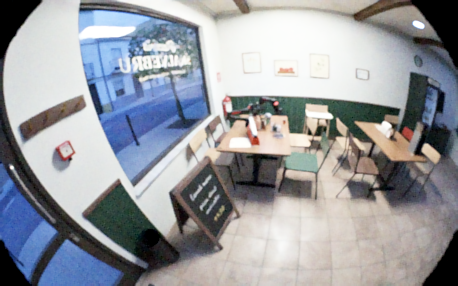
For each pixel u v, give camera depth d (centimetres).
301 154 193.5
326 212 155.3
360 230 120.1
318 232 134.9
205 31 200.3
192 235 152.8
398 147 127.7
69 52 47.8
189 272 112.9
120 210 97.4
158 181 144.4
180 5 127.9
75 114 64.1
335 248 112.4
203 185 126.2
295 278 96.3
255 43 240.4
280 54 240.6
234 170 251.2
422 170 112.1
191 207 111.5
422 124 89.1
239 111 201.9
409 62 139.0
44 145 46.8
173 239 148.1
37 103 39.2
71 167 63.8
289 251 123.3
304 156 188.8
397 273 51.9
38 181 41.8
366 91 221.4
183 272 112.6
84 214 67.2
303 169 166.9
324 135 167.5
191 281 104.1
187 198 109.6
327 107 268.4
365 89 220.2
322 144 169.5
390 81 186.6
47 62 37.0
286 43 225.0
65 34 39.0
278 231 146.8
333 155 253.5
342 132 192.1
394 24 97.9
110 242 83.6
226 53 265.1
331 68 224.8
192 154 207.6
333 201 167.0
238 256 126.8
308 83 256.1
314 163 173.5
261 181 221.6
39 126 42.0
